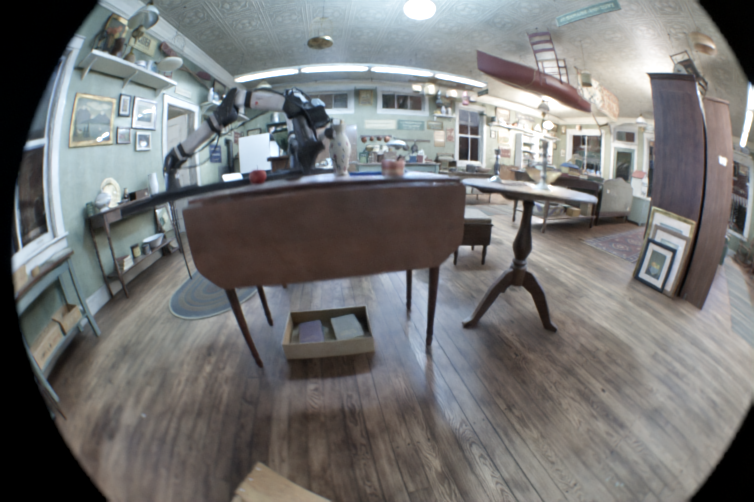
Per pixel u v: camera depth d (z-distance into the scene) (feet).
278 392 2.368
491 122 21.047
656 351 2.155
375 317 4.016
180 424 1.433
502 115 21.536
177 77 5.652
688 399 0.949
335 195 2.016
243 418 1.879
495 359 2.960
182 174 8.838
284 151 4.420
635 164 14.968
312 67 10.117
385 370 2.883
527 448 1.603
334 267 2.236
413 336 3.544
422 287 5.001
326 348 3.025
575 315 3.655
